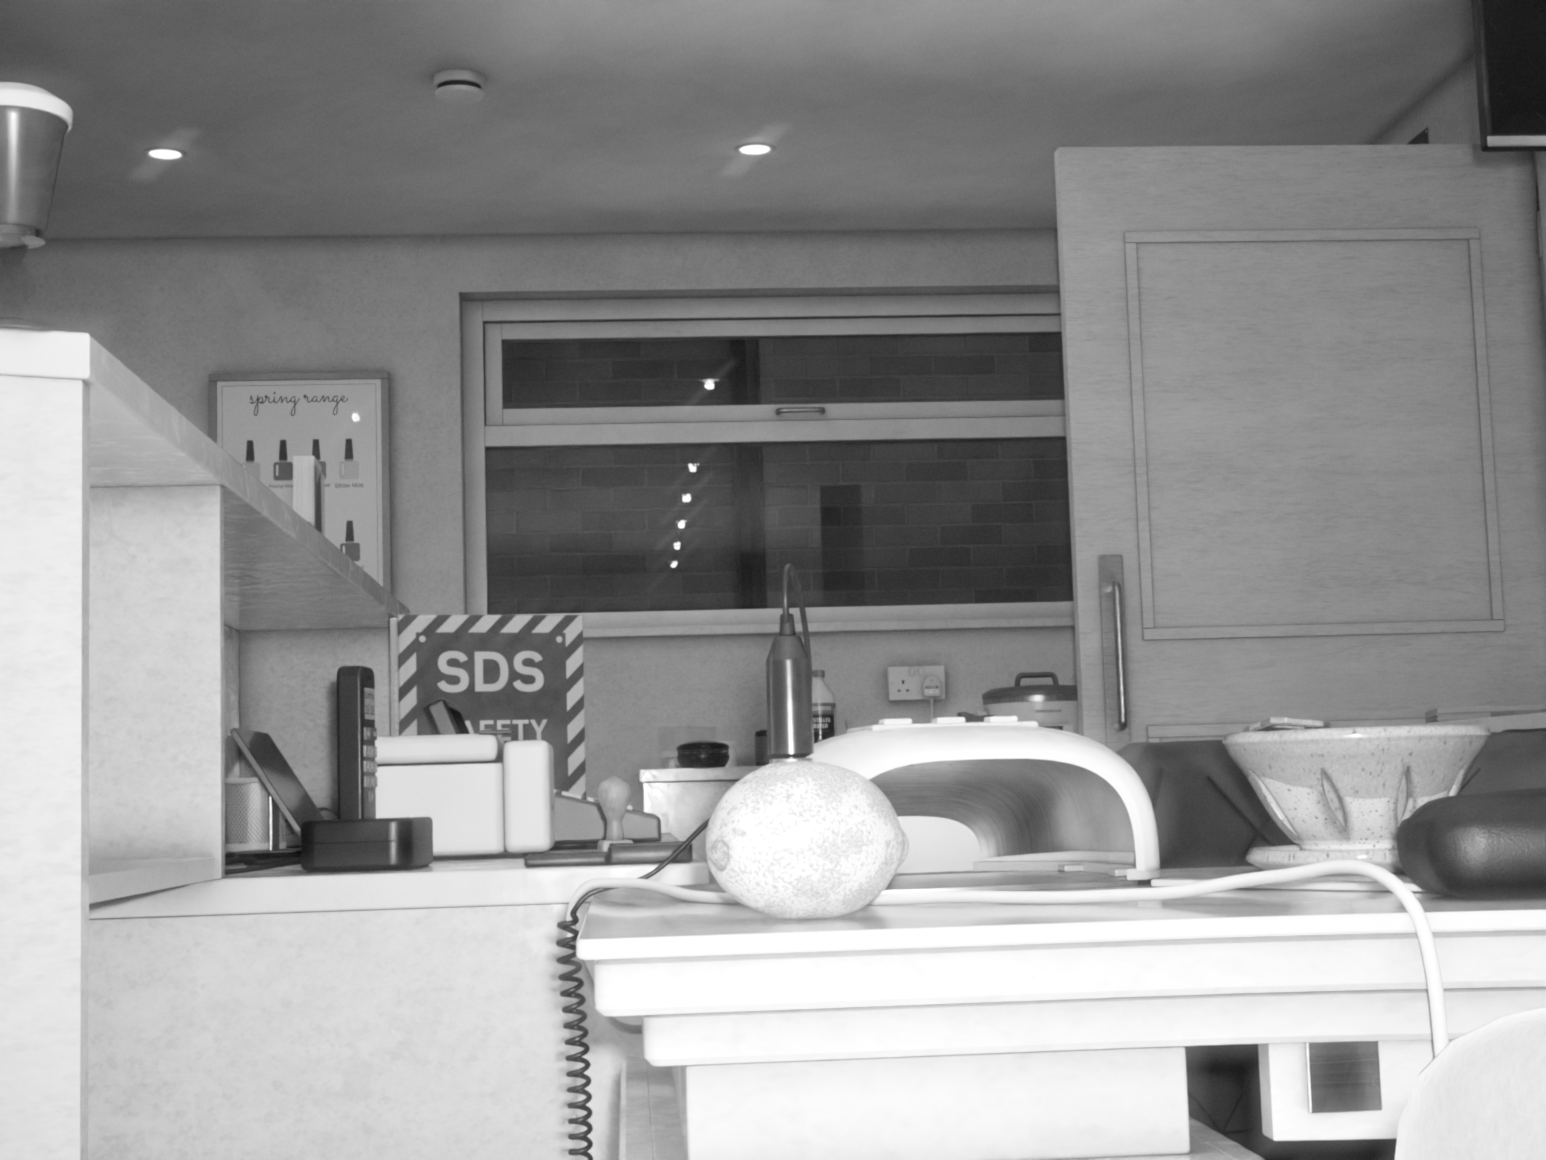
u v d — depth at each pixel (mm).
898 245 5726
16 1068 1294
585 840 2419
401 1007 1776
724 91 4546
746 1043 901
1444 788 1256
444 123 4705
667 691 5563
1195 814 1690
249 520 2040
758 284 5689
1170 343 4065
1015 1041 909
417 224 5520
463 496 5637
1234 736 1289
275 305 5593
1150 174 4096
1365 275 4106
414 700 2873
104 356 1392
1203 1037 913
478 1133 1770
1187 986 898
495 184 5182
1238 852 1709
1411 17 4223
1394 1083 915
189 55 4233
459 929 1786
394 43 4200
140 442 1590
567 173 5108
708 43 4252
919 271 5723
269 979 1771
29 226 1352
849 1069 930
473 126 4731
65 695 1329
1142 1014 913
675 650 5575
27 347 1337
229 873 1859
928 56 4366
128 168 4965
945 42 4287
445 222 5509
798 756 1134
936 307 5819
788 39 4243
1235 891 1104
